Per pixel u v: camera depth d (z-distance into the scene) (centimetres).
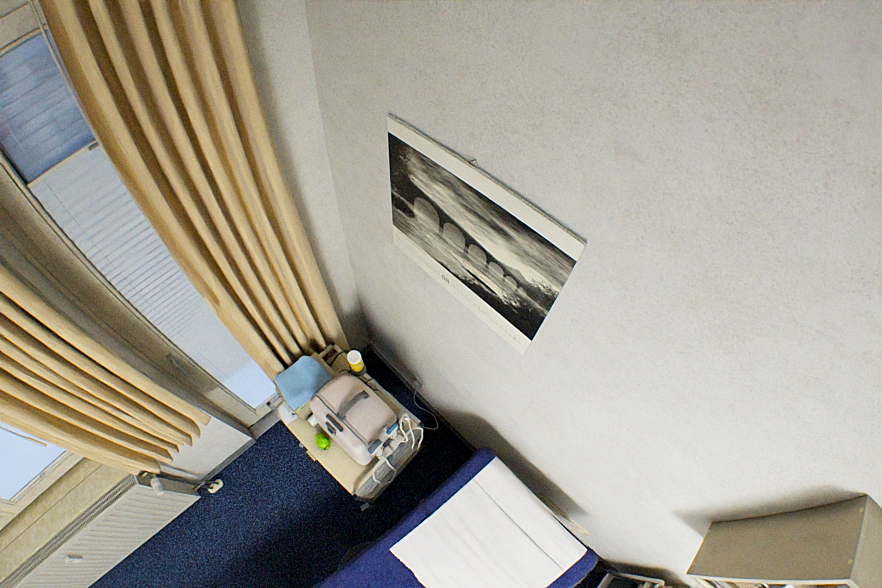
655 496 94.7
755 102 31.9
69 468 100.6
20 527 78.3
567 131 54.2
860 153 25.0
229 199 88.3
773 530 55.5
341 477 144.3
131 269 94.8
